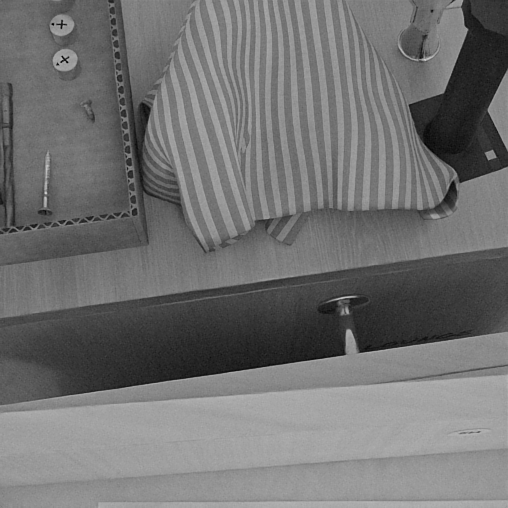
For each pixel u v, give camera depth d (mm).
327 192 508
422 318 648
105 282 514
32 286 514
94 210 524
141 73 556
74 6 567
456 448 394
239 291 526
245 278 514
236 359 684
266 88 510
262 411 320
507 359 442
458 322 675
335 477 404
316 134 497
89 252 518
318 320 612
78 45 558
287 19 512
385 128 500
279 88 506
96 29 562
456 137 512
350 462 406
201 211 484
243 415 319
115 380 691
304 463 404
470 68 449
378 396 321
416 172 505
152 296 512
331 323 624
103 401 438
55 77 552
